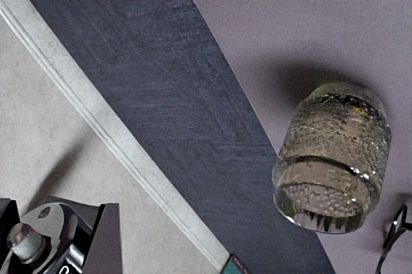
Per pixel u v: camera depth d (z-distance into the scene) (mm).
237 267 3223
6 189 1812
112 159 2329
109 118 2281
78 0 1736
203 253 2983
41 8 1866
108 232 125
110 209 139
